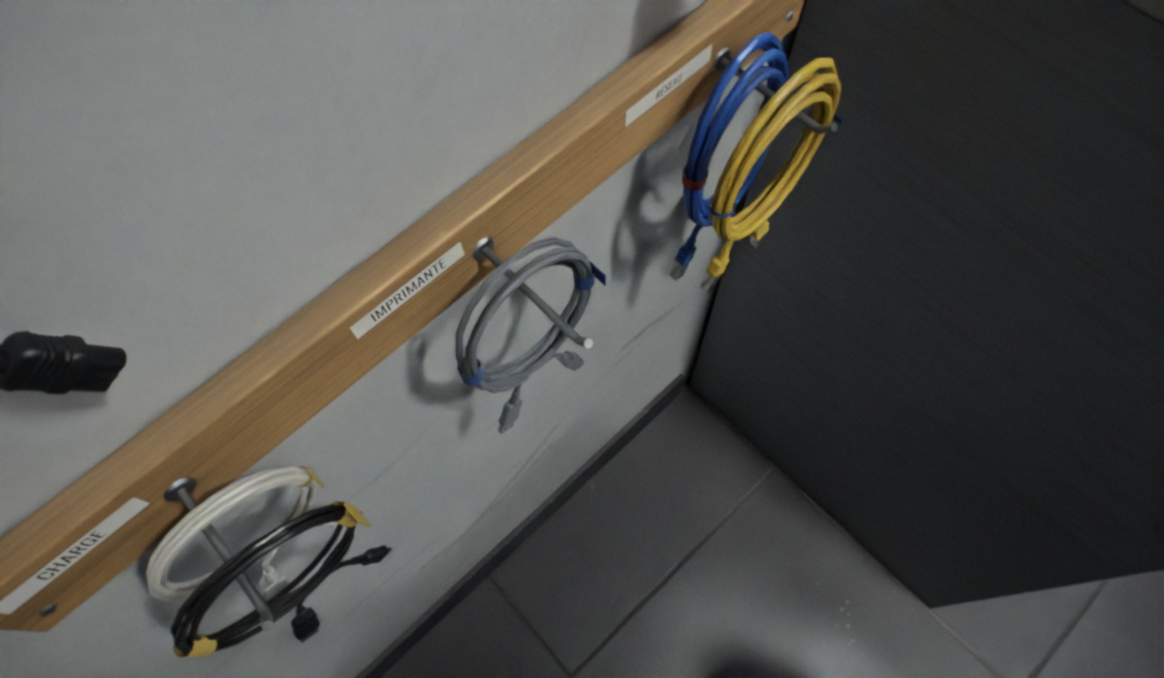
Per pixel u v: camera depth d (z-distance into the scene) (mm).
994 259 532
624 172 508
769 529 1110
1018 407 619
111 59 214
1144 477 561
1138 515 594
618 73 404
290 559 556
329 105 283
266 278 324
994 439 674
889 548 1023
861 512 1015
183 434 329
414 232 367
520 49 341
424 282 378
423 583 894
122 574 405
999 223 507
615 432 1092
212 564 472
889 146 538
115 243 257
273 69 255
